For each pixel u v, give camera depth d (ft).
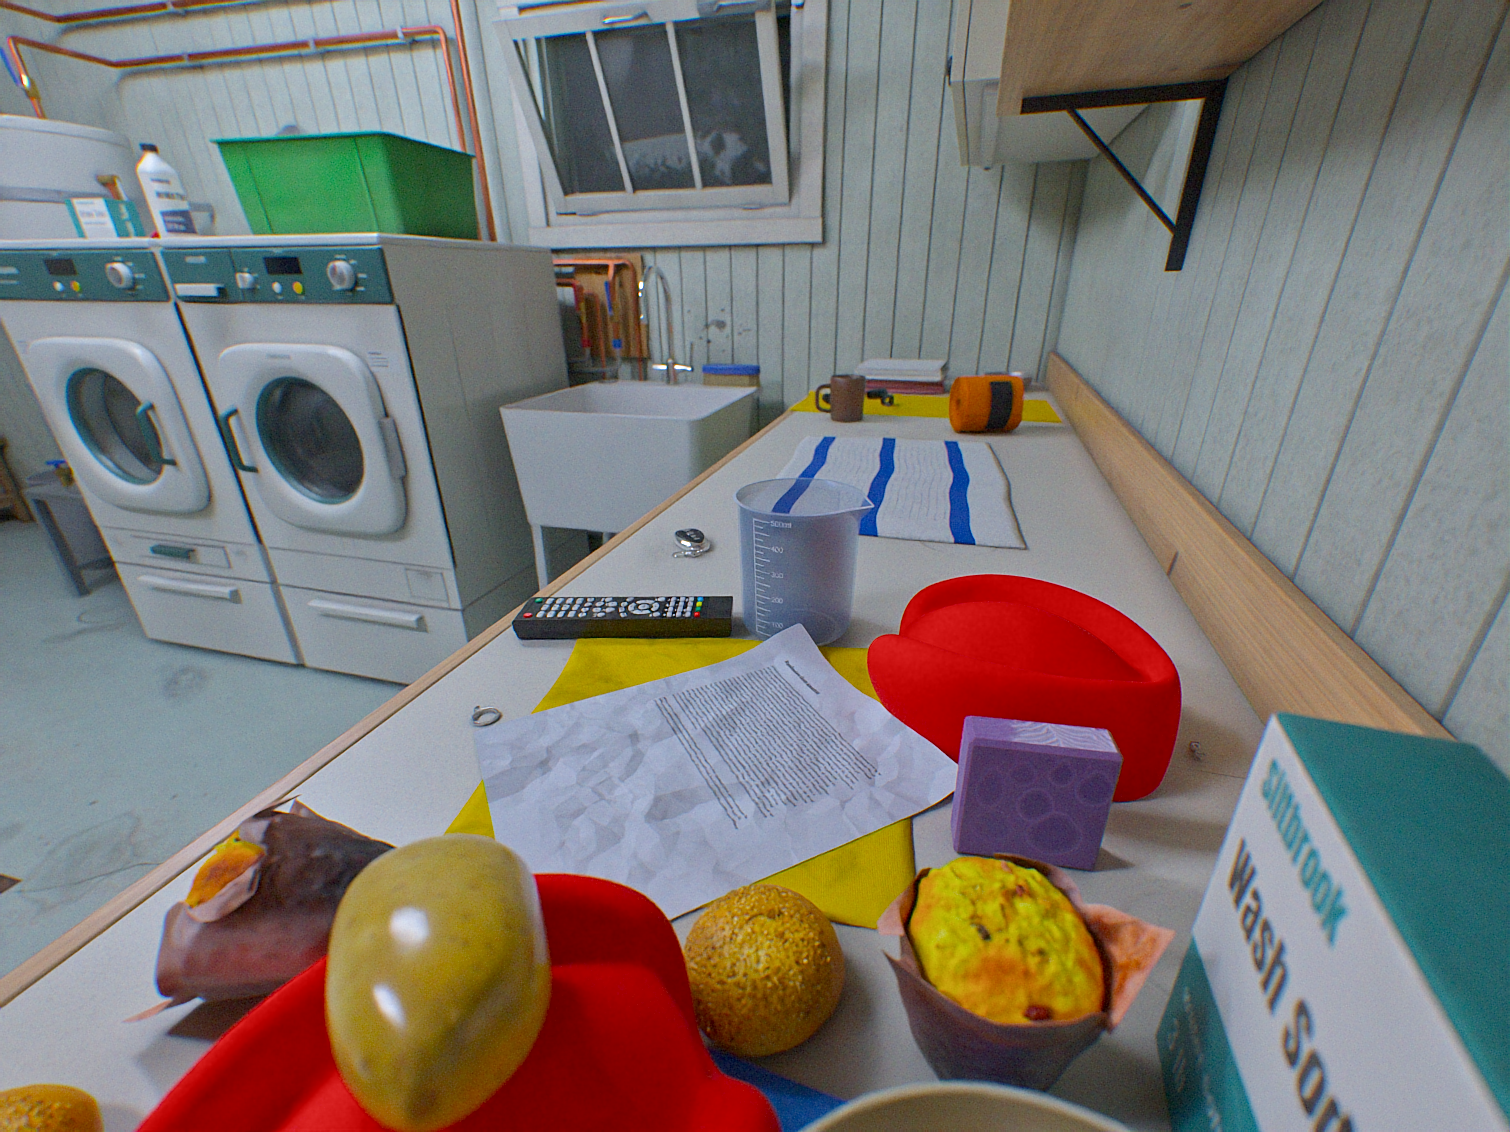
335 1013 0.585
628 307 7.500
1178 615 2.113
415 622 6.452
